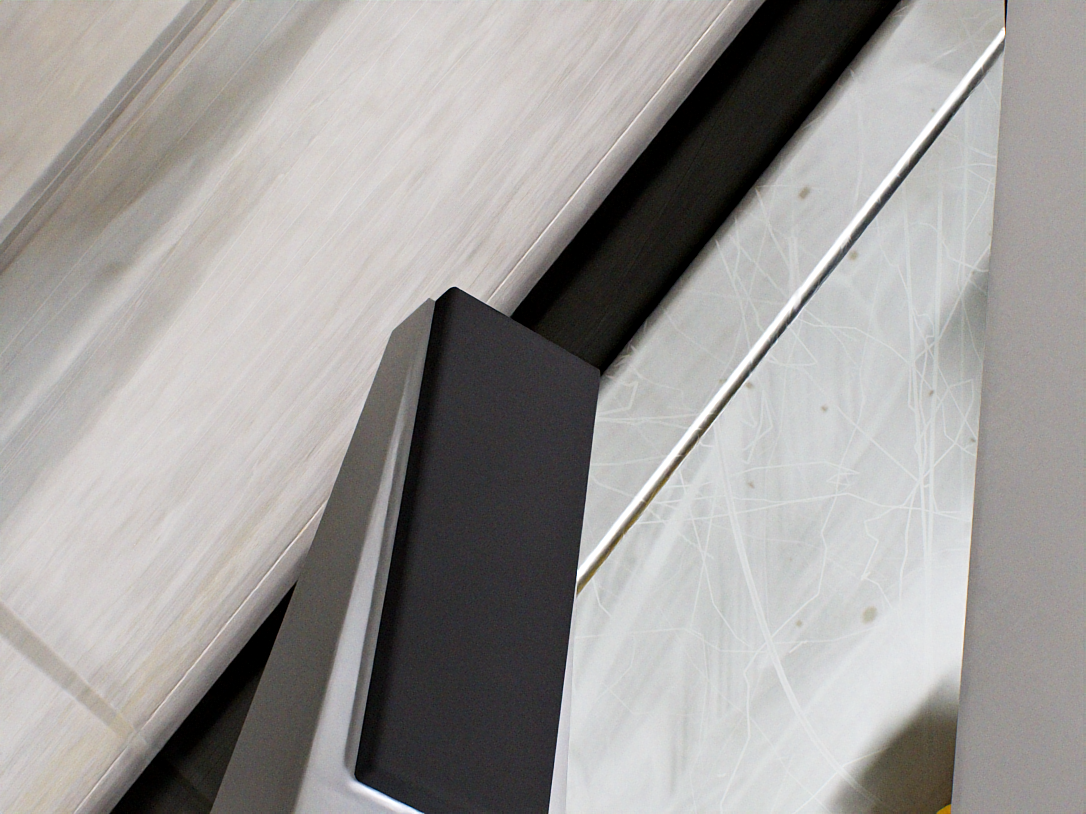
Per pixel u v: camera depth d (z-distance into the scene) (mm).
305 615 151
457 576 149
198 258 195
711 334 494
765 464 593
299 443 345
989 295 106
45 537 221
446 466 152
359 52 194
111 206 159
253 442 301
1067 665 89
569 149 391
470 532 151
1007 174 110
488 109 279
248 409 277
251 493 336
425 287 348
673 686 584
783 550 590
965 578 592
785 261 497
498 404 157
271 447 320
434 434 153
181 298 200
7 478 189
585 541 486
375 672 144
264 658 596
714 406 492
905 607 590
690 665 585
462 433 154
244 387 263
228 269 209
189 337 215
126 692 372
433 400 154
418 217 291
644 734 582
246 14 155
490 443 155
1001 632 94
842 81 503
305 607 151
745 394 595
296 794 138
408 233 293
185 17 143
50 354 173
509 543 152
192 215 182
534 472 156
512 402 158
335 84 194
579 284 666
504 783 143
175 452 253
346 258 263
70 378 184
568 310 706
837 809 583
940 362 599
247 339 243
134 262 176
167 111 154
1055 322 101
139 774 505
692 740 583
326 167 216
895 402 597
